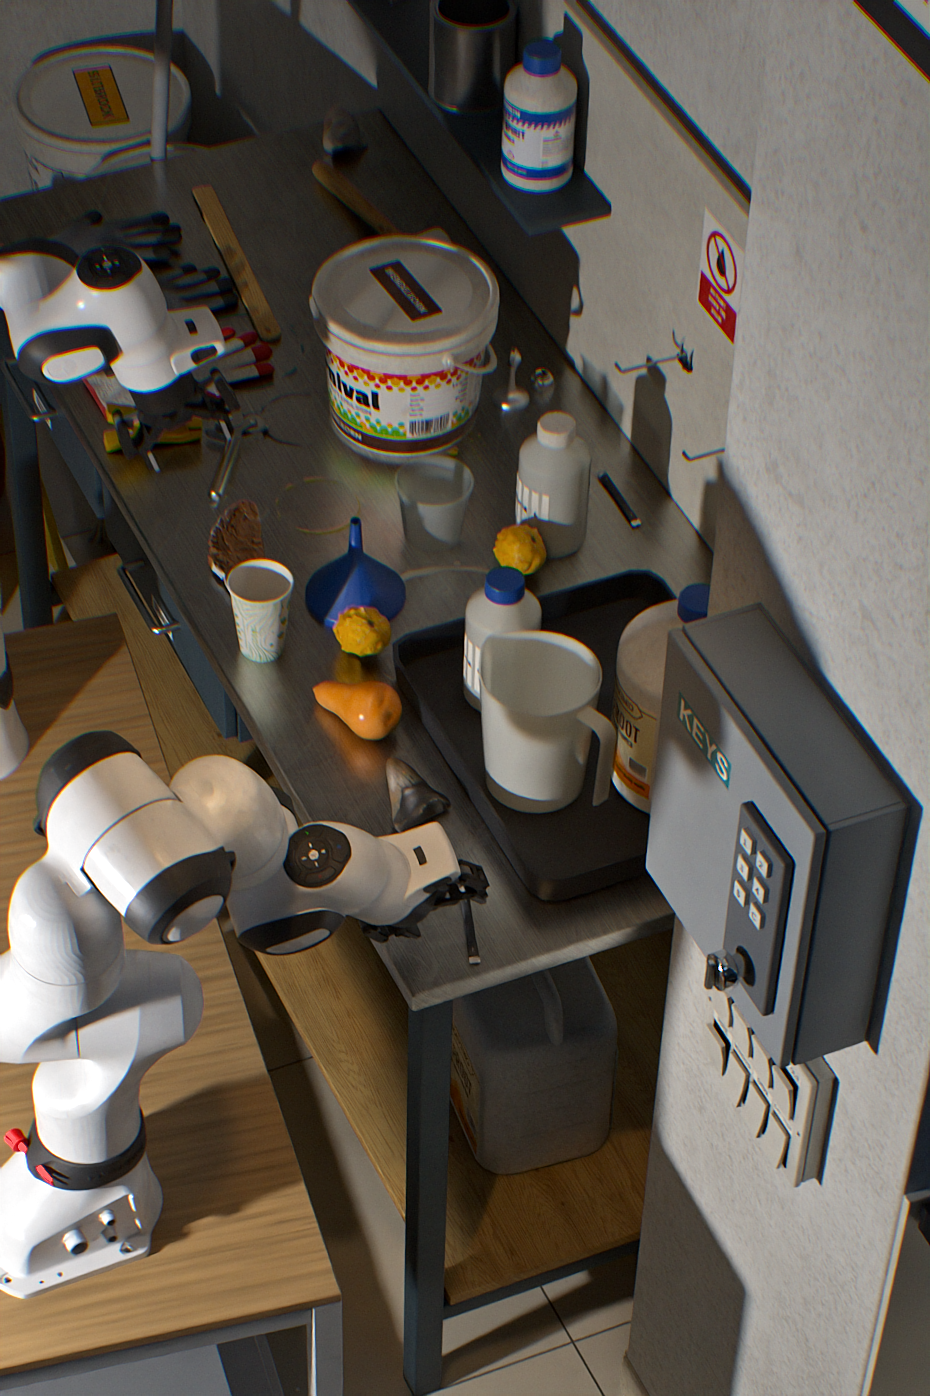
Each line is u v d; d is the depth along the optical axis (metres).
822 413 2.953
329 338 4.154
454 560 4.154
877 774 3.069
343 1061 4.522
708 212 3.860
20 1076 3.767
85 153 5.343
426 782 3.894
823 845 3.036
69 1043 3.357
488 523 4.200
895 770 3.054
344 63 4.918
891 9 2.554
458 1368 4.450
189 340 3.764
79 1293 3.580
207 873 3.070
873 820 3.038
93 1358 3.555
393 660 4.037
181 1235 3.633
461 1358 4.461
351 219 4.596
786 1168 3.541
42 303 3.675
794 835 3.060
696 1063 3.788
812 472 3.012
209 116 5.618
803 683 3.142
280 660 4.031
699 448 4.108
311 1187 4.634
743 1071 3.555
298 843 3.404
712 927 3.325
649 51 3.930
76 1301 3.574
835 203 2.797
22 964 3.191
